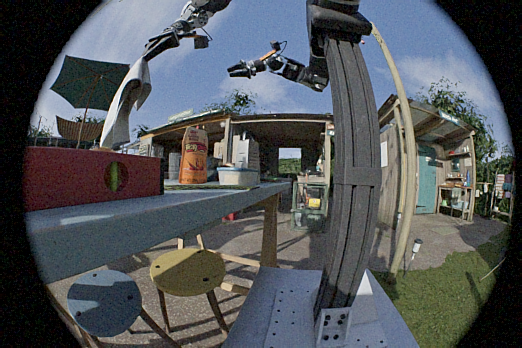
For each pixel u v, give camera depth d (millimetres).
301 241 1762
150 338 283
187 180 429
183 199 154
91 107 1048
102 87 943
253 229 2164
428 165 2523
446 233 1184
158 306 526
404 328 120
